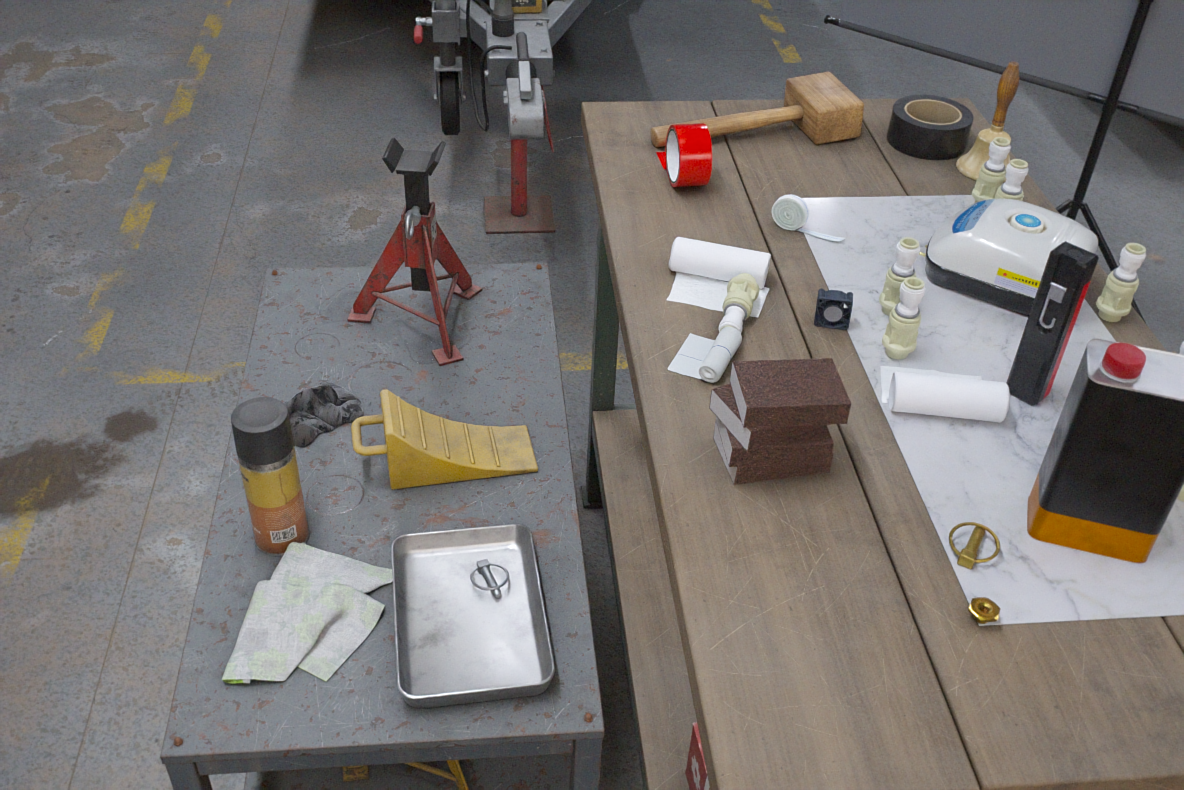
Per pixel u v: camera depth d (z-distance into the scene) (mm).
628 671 1682
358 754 1236
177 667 1919
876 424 1223
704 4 4271
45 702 1858
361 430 1609
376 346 1757
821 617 1018
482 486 1531
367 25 4016
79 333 2611
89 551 2109
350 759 1240
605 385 2059
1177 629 1021
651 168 1638
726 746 914
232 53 3801
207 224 2984
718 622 1010
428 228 1683
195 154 3267
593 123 1739
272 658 1293
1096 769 909
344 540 1448
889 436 1208
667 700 1614
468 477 1533
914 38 2738
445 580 1398
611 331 1985
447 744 1237
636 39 4000
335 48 3858
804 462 1132
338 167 3237
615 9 4204
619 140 1700
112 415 2399
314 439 1591
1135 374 975
